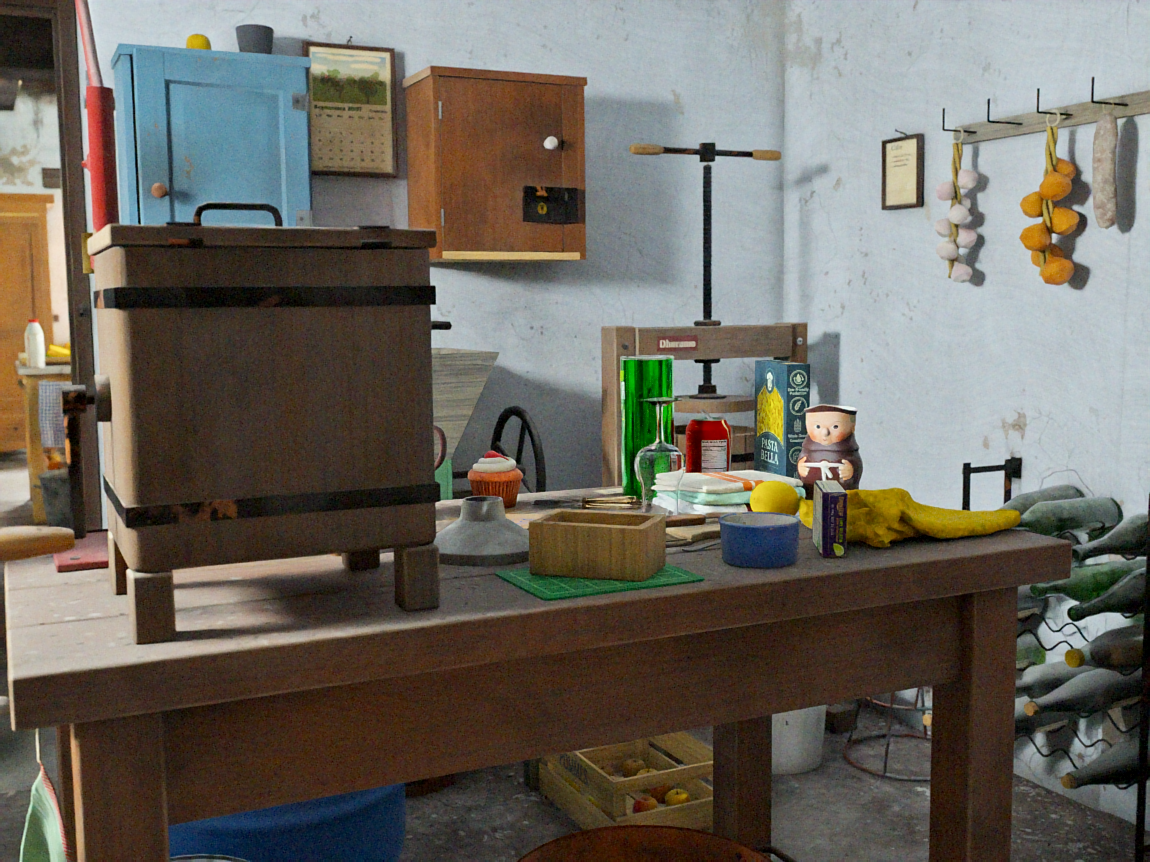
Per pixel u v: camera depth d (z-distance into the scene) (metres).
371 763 1.125
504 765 2.997
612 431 3.089
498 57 3.223
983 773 1.430
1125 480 2.581
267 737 1.081
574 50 3.310
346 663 1.049
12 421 8.984
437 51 3.151
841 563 1.304
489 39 3.208
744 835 1.908
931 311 3.086
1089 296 2.638
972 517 1.445
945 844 1.467
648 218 3.453
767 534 1.274
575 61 3.314
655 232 3.467
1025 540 1.416
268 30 2.870
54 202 8.962
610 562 1.220
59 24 3.170
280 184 2.796
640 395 1.698
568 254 3.123
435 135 2.944
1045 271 2.605
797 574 1.254
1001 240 2.860
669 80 3.442
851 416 1.647
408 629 1.070
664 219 3.476
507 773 2.946
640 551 1.208
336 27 3.033
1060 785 2.788
